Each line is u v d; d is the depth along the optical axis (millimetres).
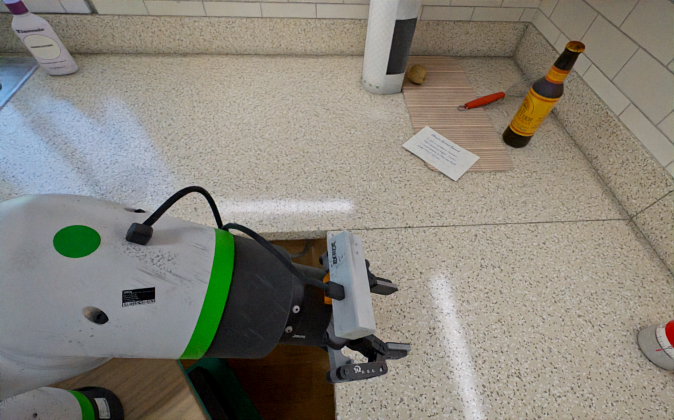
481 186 656
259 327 227
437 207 618
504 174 680
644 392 443
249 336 226
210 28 844
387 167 675
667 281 547
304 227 576
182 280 198
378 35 709
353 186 639
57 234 169
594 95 697
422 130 741
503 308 505
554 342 478
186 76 834
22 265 157
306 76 861
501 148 721
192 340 206
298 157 680
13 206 168
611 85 667
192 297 200
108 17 804
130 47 870
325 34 879
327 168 665
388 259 546
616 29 652
